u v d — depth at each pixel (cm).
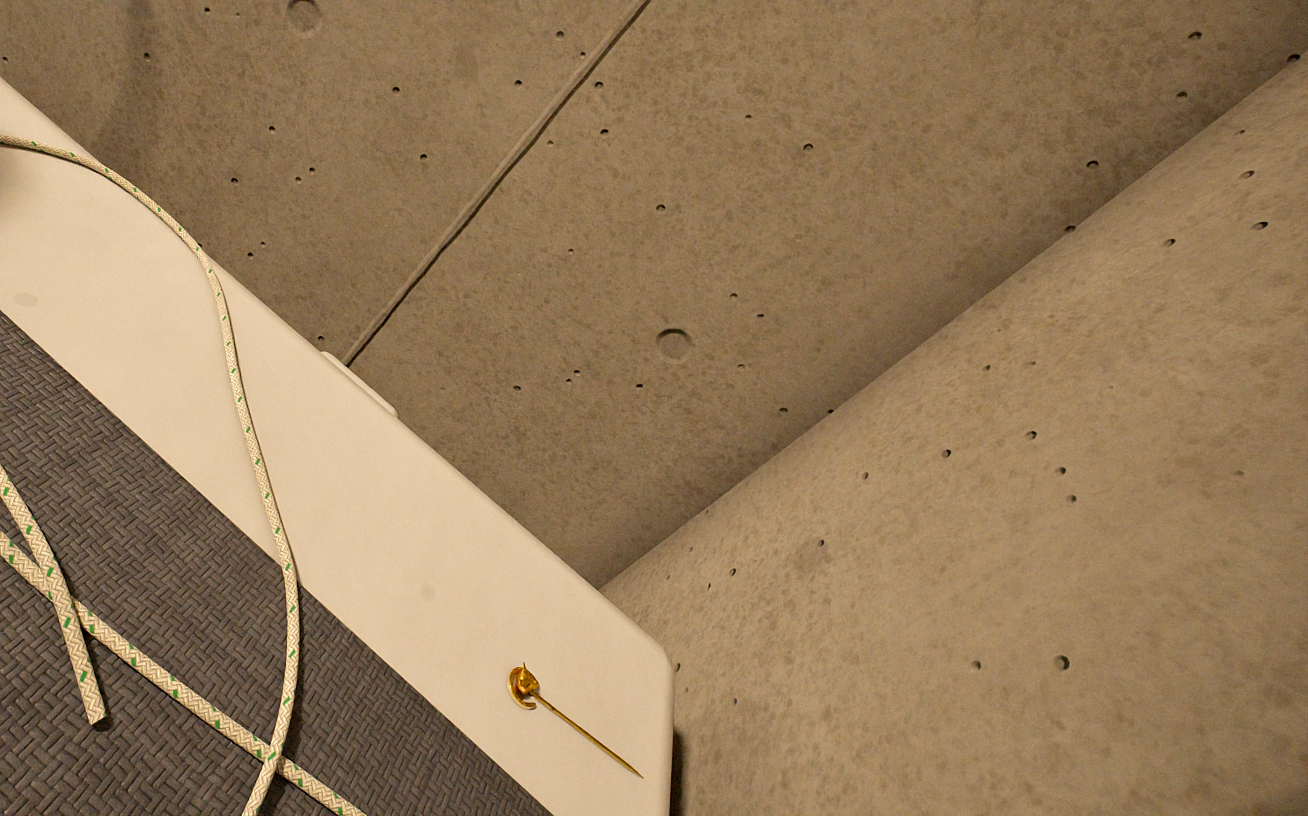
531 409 45.0
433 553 23.1
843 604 28.9
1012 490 26.1
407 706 18.6
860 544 30.6
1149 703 17.8
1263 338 22.4
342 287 45.3
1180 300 26.1
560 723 21.6
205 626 16.7
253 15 40.6
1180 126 32.1
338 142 42.0
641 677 25.4
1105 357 27.0
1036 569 23.0
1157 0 30.8
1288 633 16.6
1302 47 30.2
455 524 24.7
